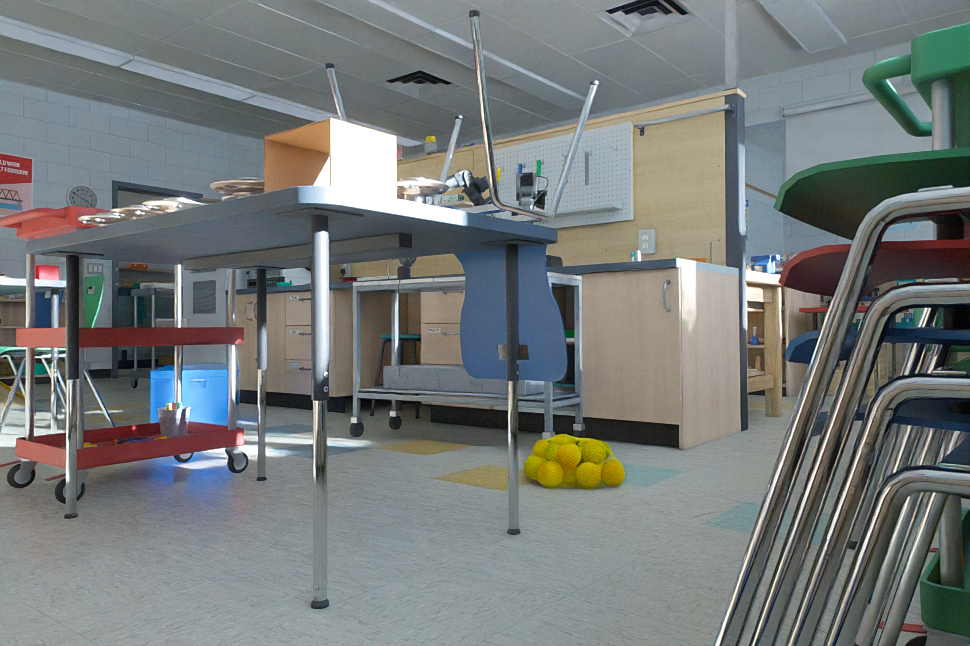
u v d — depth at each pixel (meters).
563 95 7.394
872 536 0.535
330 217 1.307
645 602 1.288
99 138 7.706
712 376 3.131
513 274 1.722
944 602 0.931
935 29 6.011
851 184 0.614
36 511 1.992
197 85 7.046
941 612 0.933
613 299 3.067
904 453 0.895
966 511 1.310
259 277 2.363
